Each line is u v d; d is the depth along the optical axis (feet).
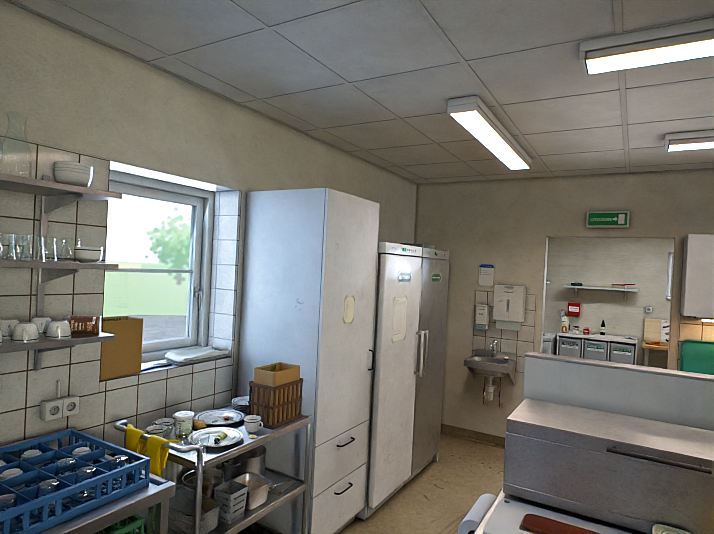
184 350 8.755
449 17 5.594
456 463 13.439
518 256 14.711
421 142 11.126
